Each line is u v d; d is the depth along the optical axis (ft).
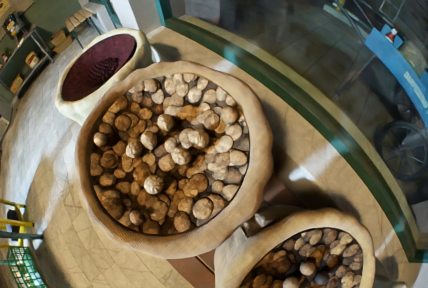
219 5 5.231
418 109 1.383
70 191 2.958
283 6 5.323
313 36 4.458
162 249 0.701
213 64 1.934
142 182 0.980
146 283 2.340
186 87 1.116
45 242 2.455
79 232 2.643
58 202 2.860
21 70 4.065
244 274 0.739
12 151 3.507
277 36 4.349
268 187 2.035
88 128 0.928
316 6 5.706
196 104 1.128
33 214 2.701
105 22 4.158
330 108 1.684
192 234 0.745
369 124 3.240
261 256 0.779
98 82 1.421
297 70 3.810
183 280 2.381
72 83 1.395
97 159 0.947
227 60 1.952
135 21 1.966
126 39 1.492
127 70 1.237
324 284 0.792
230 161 0.949
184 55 2.021
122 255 2.526
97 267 2.393
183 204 0.907
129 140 1.078
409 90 1.447
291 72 1.871
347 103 3.457
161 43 2.162
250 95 0.923
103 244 2.585
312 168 1.465
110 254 2.519
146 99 1.135
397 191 1.268
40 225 2.611
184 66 1.073
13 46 2.546
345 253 0.806
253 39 4.269
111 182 0.934
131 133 1.092
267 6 5.234
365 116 3.323
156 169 1.003
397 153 2.911
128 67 1.241
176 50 2.071
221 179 0.932
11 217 1.871
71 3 4.086
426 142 1.301
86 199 0.783
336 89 3.608
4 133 4.001
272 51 4.067
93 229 2.684
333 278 0.795
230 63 1.931
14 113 4.346
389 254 0.996
